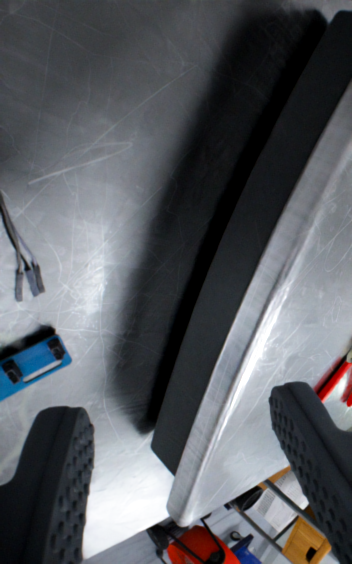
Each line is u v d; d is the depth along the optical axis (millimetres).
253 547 4552
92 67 89
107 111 103
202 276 198
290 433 82
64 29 75
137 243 149
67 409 65
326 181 137
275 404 90
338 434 75
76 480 55
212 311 189
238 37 123
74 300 137
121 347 175
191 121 134
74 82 88
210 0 103
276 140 162
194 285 197
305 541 1420
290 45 145
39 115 85
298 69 158
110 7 80
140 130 118
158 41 100
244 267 177
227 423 178
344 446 72
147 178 134
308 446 72
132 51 96
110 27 85
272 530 4780
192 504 197
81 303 141
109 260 142
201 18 106
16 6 61
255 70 140
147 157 128
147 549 2024
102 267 141
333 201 142
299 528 1405
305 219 142
